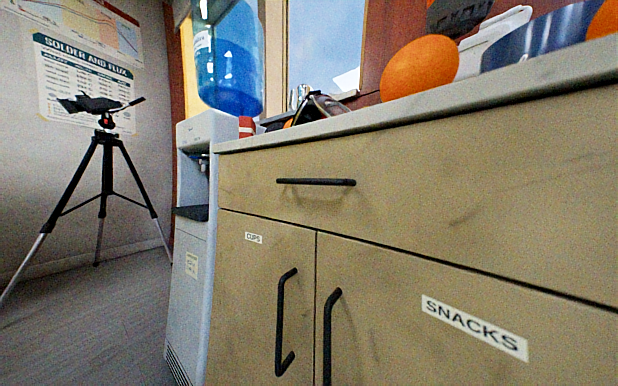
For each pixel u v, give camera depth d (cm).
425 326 18.9
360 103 66.4
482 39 36.6
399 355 20.4
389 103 19.7
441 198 17.8
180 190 73.3
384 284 21.0
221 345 43.3
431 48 19.0
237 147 38.9
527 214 15.0
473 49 38.0
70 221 151.5
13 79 136.0
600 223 13.5
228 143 41.2
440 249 17.9
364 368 22.7
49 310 108.7
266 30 113.5
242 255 39.2
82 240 156.1
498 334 16.1
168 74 194.5
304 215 28.3
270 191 33.6
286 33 127.2
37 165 141.2
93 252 159.8
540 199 14.6
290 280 30.2
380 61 62.6
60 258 149.8
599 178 13.5
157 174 187.4
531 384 15.4
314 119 38.8
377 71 63.1
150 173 183.4
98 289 123.6
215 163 56.2
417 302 19.2
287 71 128.2
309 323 27.7
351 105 68.6
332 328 25.3
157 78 187.7
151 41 185.6
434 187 18.1
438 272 18.1
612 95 13.3
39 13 143.7
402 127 19.8
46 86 143.9
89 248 158.9
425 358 19.0
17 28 138.0
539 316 14.9
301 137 27.5
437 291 18.2
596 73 13.1
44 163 143.0
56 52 147.3
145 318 96.8
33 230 141.4
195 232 61.7
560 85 13.9
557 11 21.5
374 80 63.6
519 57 22.8
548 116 14.5
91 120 156.7
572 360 14.3
